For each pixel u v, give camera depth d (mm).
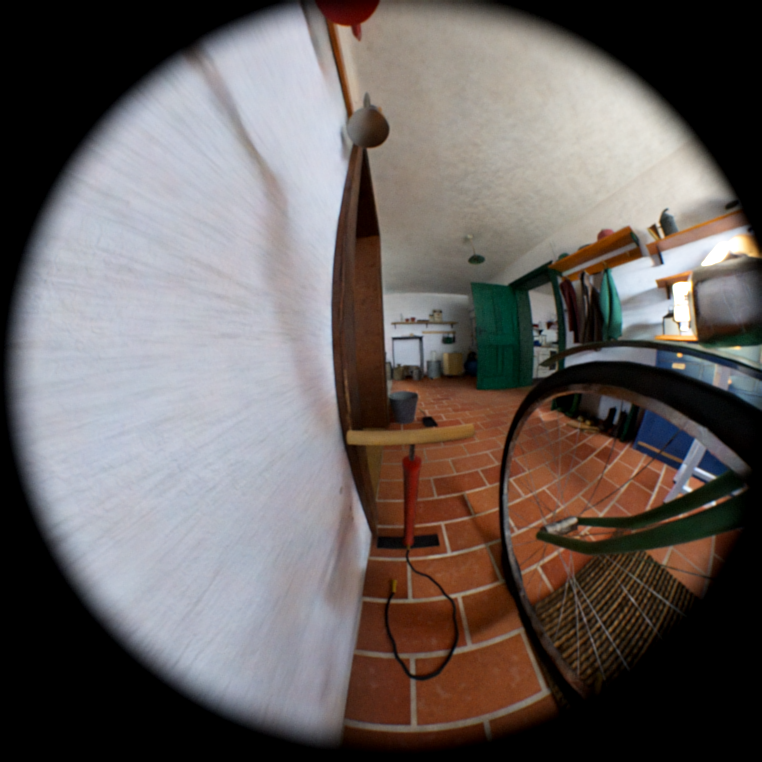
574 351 136
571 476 341
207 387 53
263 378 112
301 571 62
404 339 4132
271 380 123
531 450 687
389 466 836
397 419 1441
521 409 322
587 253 423
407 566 237
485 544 257
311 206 132
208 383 54
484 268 2182
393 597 130
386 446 1066
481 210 883
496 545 236
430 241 1643
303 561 74
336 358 284
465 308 3930
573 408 862
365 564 239
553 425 851
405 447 1040
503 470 391
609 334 432
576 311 818
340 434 298
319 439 209
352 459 315
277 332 131
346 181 209
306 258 164
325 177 129
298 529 97
